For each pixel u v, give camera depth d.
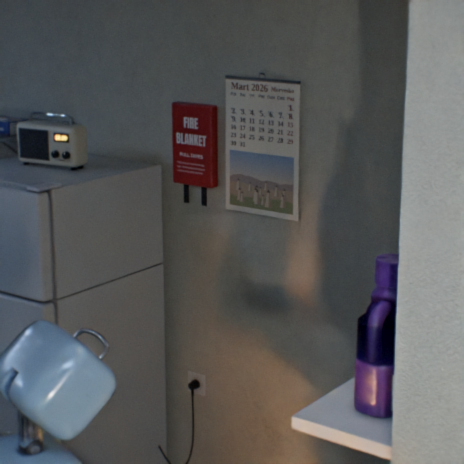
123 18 3.676
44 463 1.532
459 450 1.365
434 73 1.273
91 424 3.579
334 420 1.574
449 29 1.250
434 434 1.383
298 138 3.312
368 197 3.223
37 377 1.485
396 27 3.045
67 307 3.391
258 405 3.677
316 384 3.501
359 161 3.215
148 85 3.672
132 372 3.716
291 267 3.460
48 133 3.557
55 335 1.538
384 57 3.088
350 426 1.554
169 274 3.804
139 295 3.681
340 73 3.190
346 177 3.256
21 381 1.500
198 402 3.851
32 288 3.314
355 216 3.266
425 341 1.361
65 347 1.501
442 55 1.262
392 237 3.201
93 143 3.897
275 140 3.367
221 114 3.502
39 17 3.927
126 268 3.601
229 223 3.581
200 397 3.840
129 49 3.690
